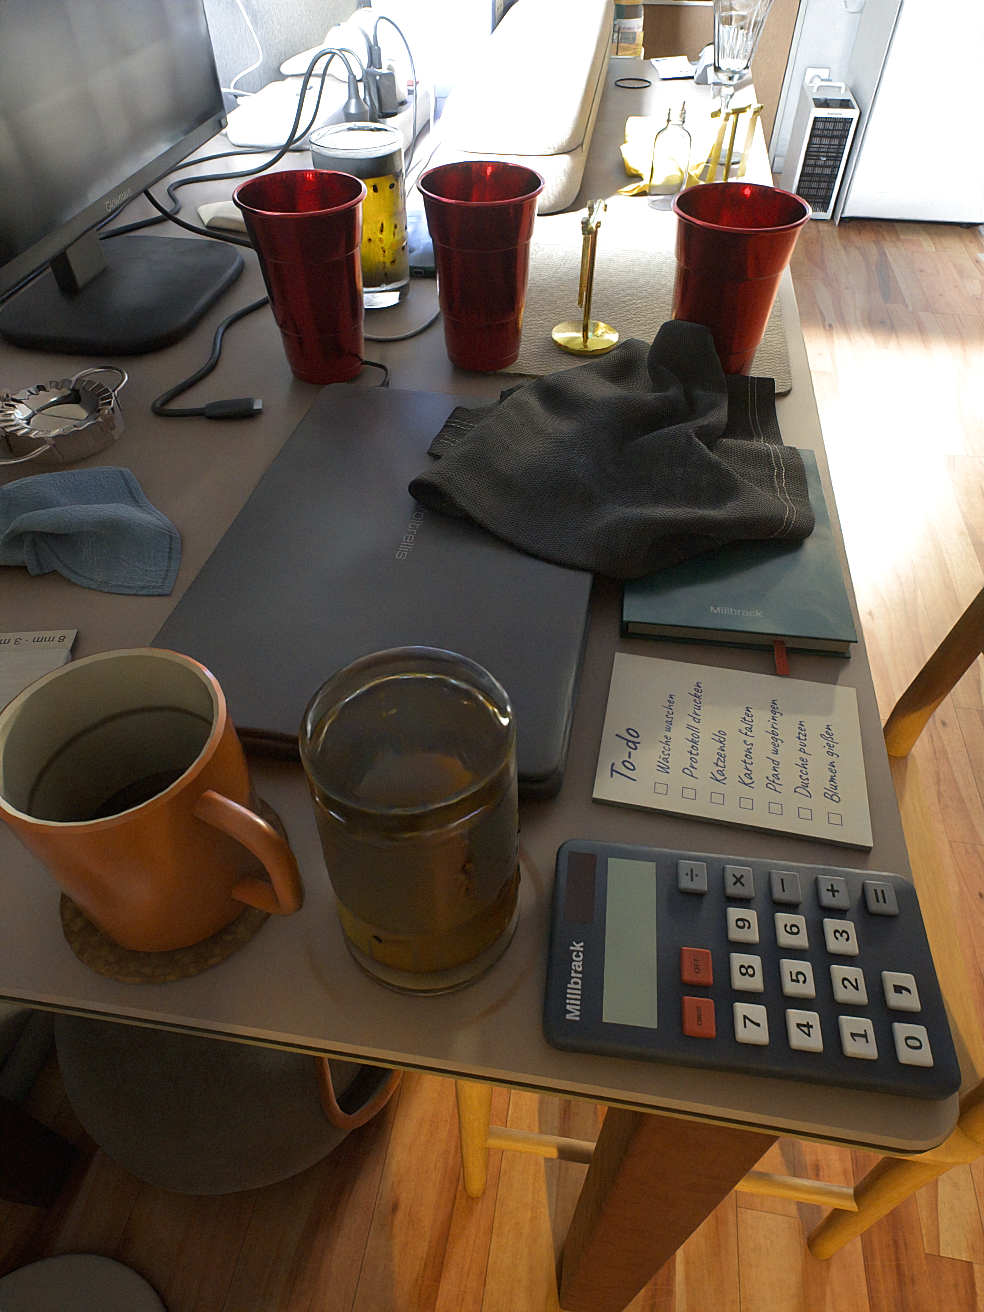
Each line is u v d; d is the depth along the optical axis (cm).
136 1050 79.2
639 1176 42.2
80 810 34.1
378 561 47.1
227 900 32.8
